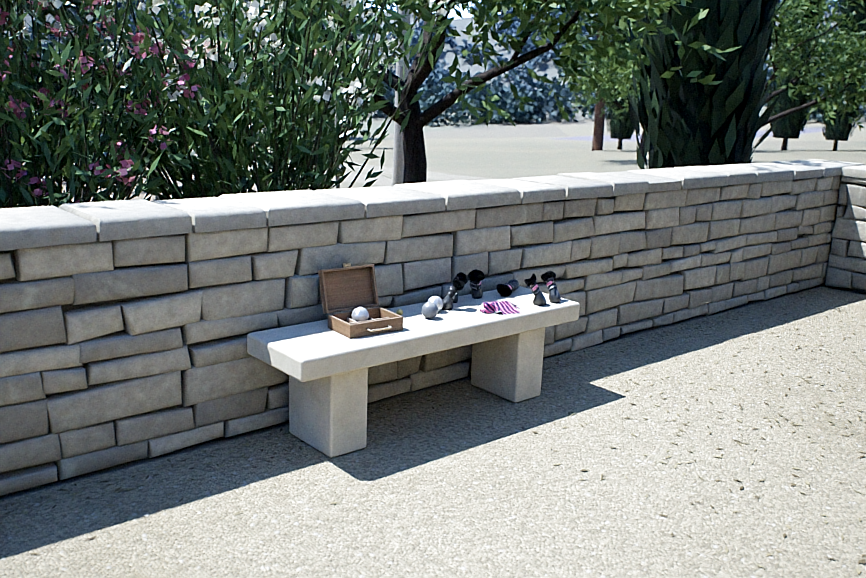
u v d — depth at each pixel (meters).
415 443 3.575
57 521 2.854
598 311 5.030
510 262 4.407
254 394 3.571
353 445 3.450
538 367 4.105
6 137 4.288
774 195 6.060
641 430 3.803
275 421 3.657
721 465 3.479
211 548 2.729
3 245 2.796
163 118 5.361
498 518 2.986
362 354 3.305
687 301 5.567
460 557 2.733
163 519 2.893
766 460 3.543
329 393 3.331
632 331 5.255
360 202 3.704
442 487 3.198
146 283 3.153
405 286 3.986
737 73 8.541
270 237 3.466
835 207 6.669
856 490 3.294
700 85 8.787
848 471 3.469
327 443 3.390
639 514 3.053
